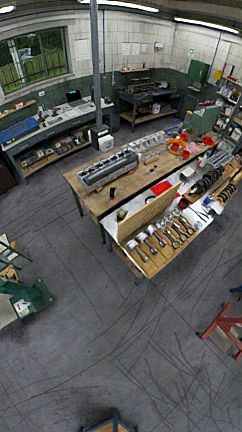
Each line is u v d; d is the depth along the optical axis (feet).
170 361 5.102
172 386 4.545
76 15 4.120
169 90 10.514
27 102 6.921
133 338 5.596
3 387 3.995
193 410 3.844
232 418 3.263
